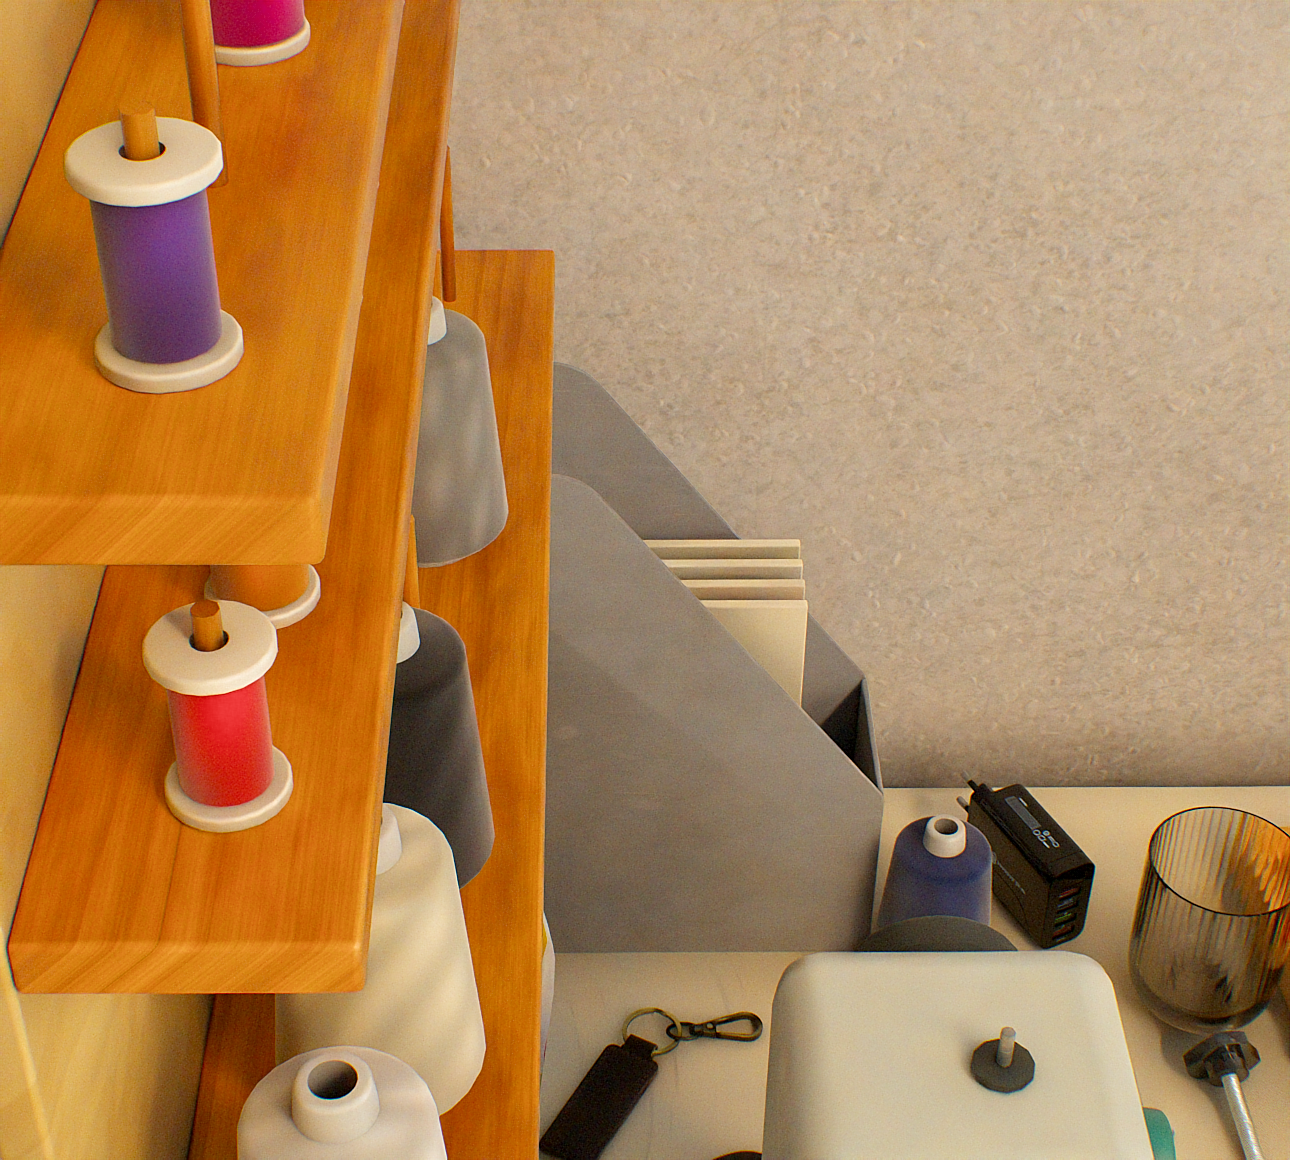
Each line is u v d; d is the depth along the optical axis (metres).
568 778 1.146
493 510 0.870
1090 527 1.237
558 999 1.199
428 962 0.631
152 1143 0.614
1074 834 1.296
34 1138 0.496
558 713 1.119
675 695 1.113
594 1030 1.183
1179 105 1.084
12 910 0.467
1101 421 1.195
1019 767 1.345
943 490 1.221
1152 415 1.193
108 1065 0.559
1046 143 1.095
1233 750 1.339
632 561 1.062
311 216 0.467
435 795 0.708
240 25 0.515
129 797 0.493
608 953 1.224
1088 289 1.145
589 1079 1.152
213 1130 0.673
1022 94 1.079
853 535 1.239
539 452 0.942
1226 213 1.120
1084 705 1.316
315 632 0.537
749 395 1.182
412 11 0.802
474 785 0.722
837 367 1.172
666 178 1.105
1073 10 1.054
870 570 1.254
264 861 0.479
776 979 1.210
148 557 0.399
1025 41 1.063
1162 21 1.058
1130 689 1.309
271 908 0.468
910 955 0.845
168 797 0.488
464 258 1.063
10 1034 0.476
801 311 1.152
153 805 0.492
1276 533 1.241
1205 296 1.149
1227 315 1.156
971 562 1.251
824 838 1.173
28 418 0.411
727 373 1.174
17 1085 0.486
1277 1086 1.156
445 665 0.695
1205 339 1.164
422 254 0.672
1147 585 1.262
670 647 1.094
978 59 1.068
